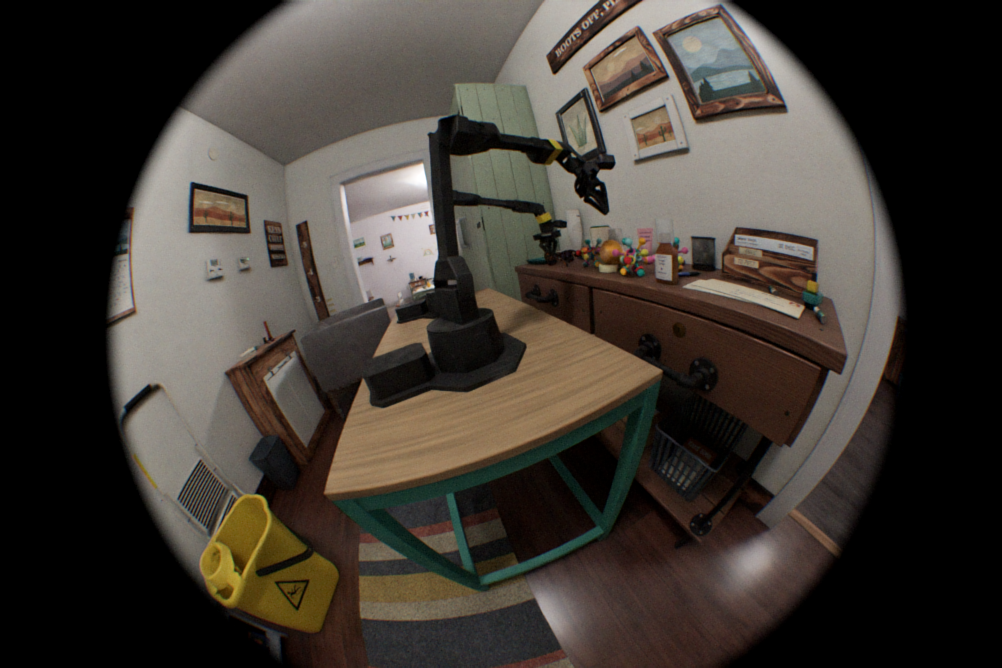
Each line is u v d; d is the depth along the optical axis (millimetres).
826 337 91
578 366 346
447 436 253
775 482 290
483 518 733
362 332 1389
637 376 289
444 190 317
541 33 527
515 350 418
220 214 540
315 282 1822
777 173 190
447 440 247
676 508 432
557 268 811
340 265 1891
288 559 239
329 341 1267
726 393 265
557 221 874
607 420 271
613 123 627
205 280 505
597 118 681
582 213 1085
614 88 498
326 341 1254
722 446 515
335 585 344
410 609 341
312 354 1208
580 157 472
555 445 250
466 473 219
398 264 5580
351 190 2847
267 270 1207
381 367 337
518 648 219
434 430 265
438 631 272
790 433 140
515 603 387
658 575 348
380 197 3781
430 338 375
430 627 283
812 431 195
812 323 127
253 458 652
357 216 4430
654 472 581
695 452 574
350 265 1919
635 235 814
